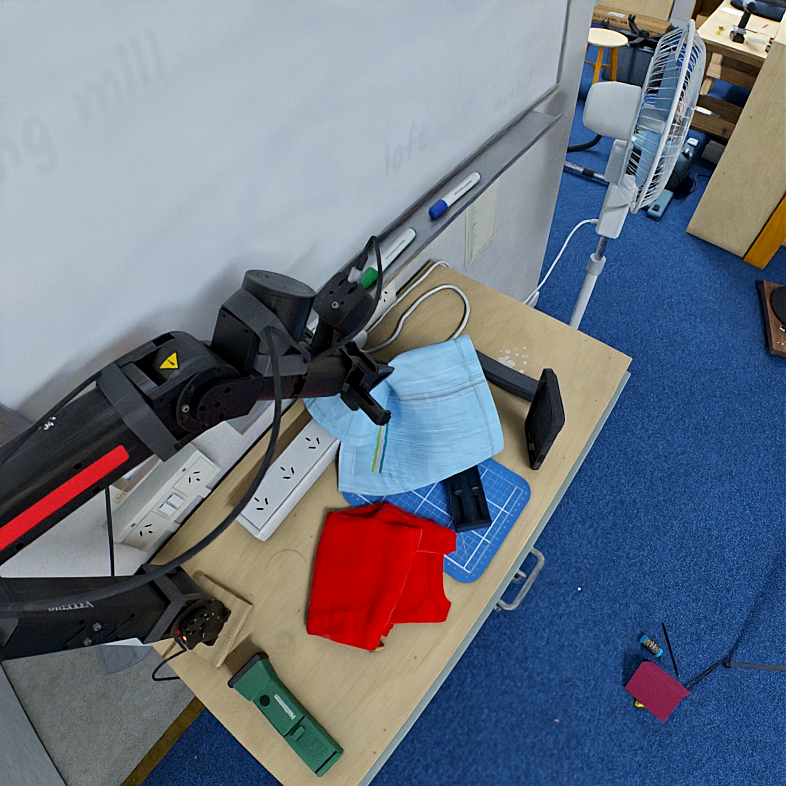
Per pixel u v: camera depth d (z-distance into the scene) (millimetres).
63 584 336
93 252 350
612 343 1752
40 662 1285
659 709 1045
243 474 681
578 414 686
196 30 314
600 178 2253
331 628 542
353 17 427
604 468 1496
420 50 537
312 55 418
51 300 339
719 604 1230
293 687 525
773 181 1600
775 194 1632
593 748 1079
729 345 1702
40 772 1042
